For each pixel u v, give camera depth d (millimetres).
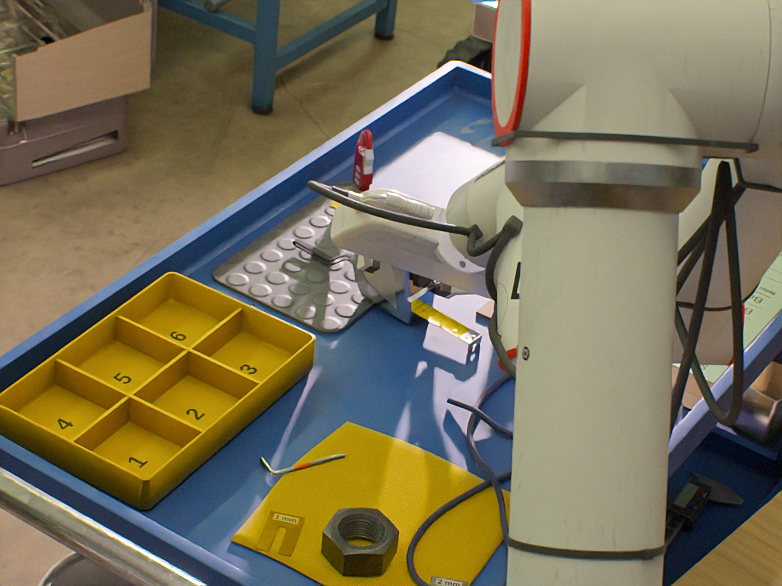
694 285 1326
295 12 4011
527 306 1069
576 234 1044
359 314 1683
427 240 1562
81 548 1261
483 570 1428
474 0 1732
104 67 3298
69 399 1542
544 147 1042
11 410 1476
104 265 3166
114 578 1732
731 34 1033
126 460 1486
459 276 1620
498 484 1495
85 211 3297
